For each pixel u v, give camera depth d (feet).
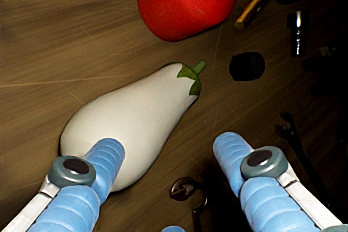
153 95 0.746
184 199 1.027
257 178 0.277
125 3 0.915
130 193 0.914
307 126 1.510
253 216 0.242
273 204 0.233
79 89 0.825
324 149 1.600
